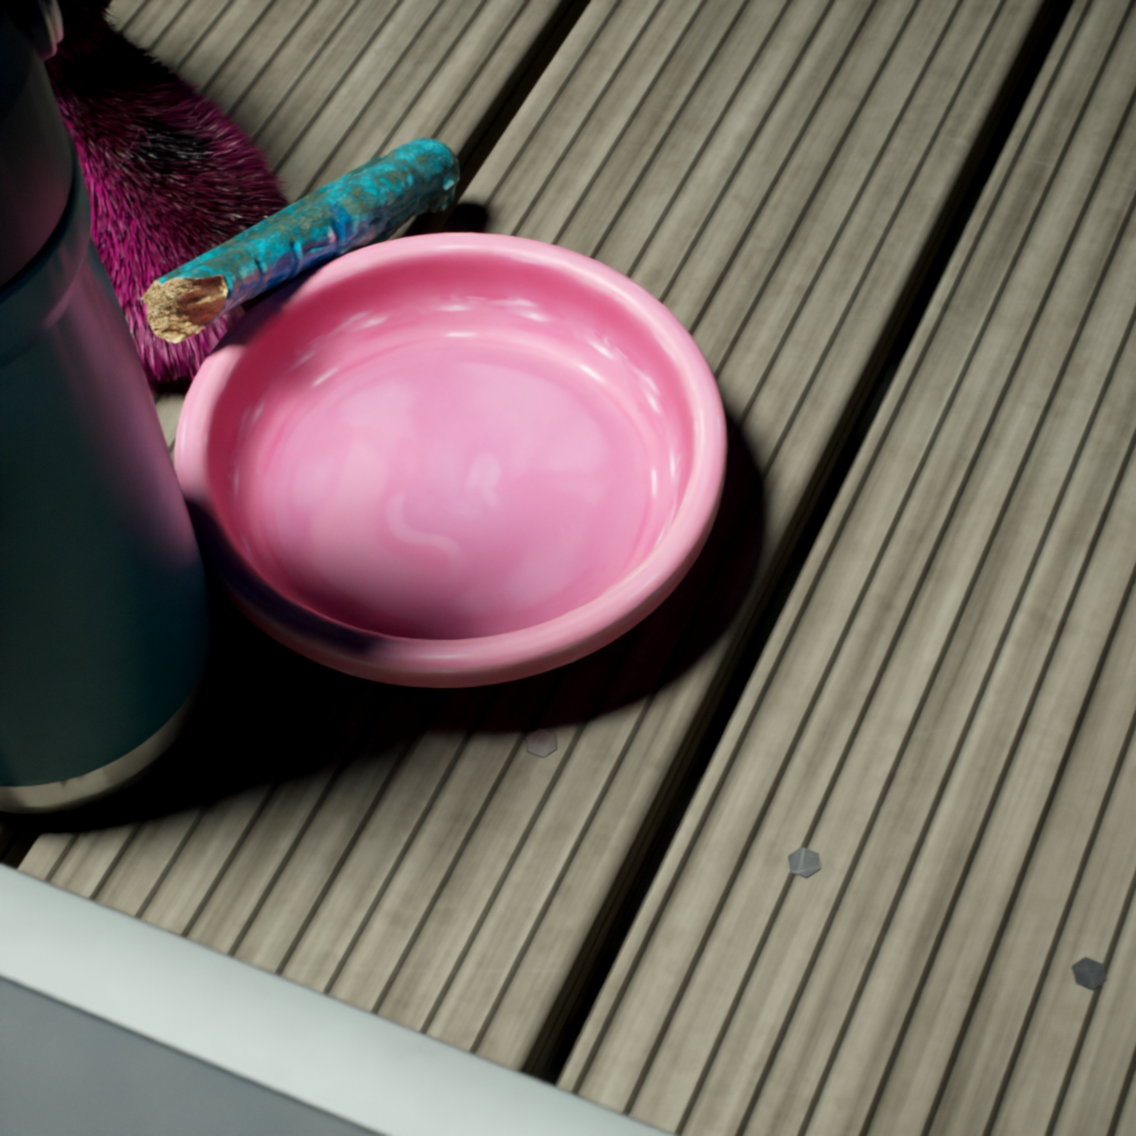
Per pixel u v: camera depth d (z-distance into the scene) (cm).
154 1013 22.8
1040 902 45.8
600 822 47.1
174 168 51.9
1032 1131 43.0
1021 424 53.0
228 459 50.6
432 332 53.6
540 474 51.3
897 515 51.6
